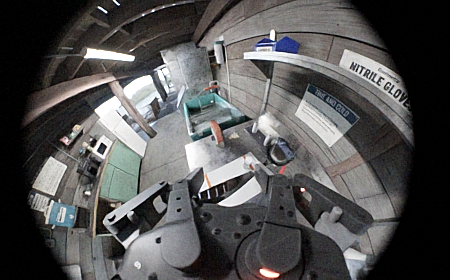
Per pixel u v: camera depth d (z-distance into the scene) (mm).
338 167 173
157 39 644
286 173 370
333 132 187
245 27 254
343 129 129
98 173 550
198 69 1000
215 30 478
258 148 496
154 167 1553
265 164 116
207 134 799
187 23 482
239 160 469
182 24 473
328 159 240
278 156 137
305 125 355
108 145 871
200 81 1181
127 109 1259
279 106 501
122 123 1211
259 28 199
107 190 557
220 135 451
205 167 480
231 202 347
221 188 86
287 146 137
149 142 2109
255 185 374
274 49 133
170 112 2991
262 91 584
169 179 1351
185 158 1570
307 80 216
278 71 345
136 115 1513
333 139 194
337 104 125
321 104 206
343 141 140
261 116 634
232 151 515
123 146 1186
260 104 692
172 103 3648
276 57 145
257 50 186
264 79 491
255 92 669
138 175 1433
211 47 800
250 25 216
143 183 1348
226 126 811
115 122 1002
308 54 123
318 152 306
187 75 1025
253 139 533
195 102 1339
